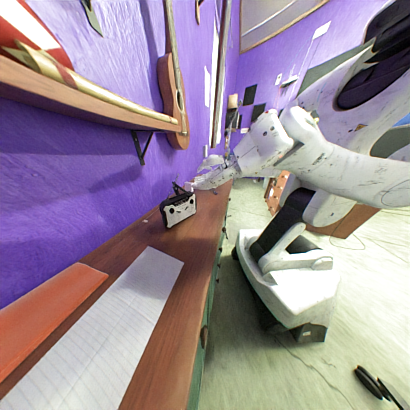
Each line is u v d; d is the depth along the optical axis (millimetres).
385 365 797
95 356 207
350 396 700
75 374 201
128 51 426
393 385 758
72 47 322
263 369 693
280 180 1644
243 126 3186
